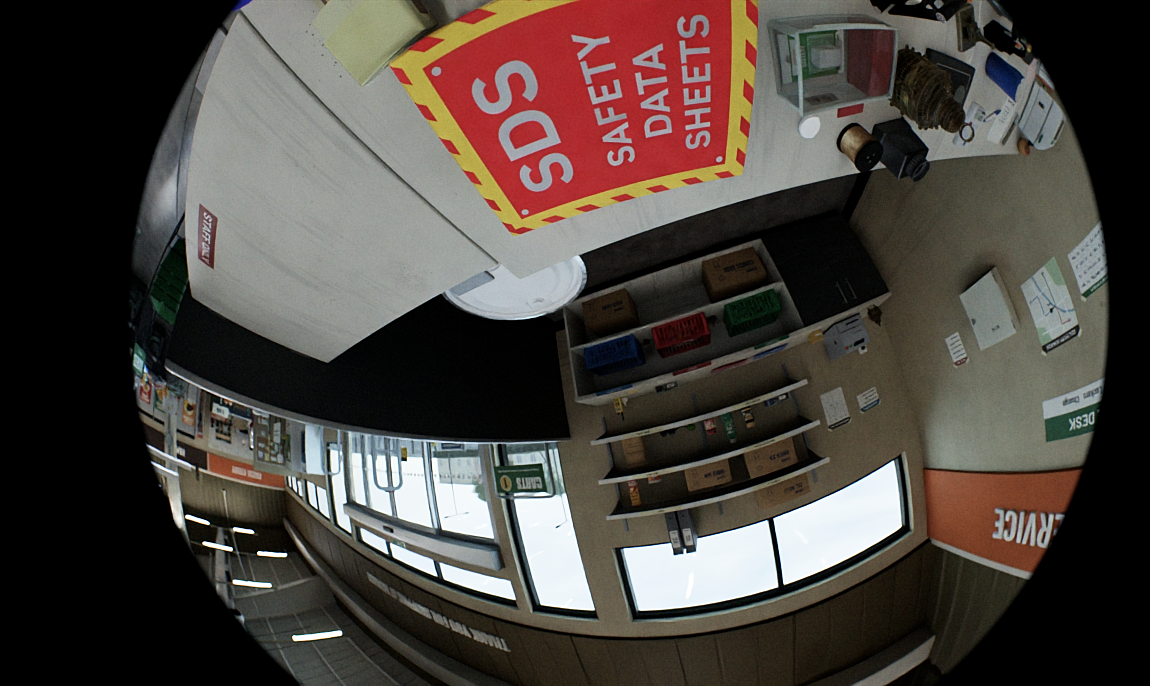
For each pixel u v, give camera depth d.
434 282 0.455
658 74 0.190
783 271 1.806
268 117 0.082
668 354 2.215
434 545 1.989
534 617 1.578
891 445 1.382
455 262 0.426
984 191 0.452
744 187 0.405
